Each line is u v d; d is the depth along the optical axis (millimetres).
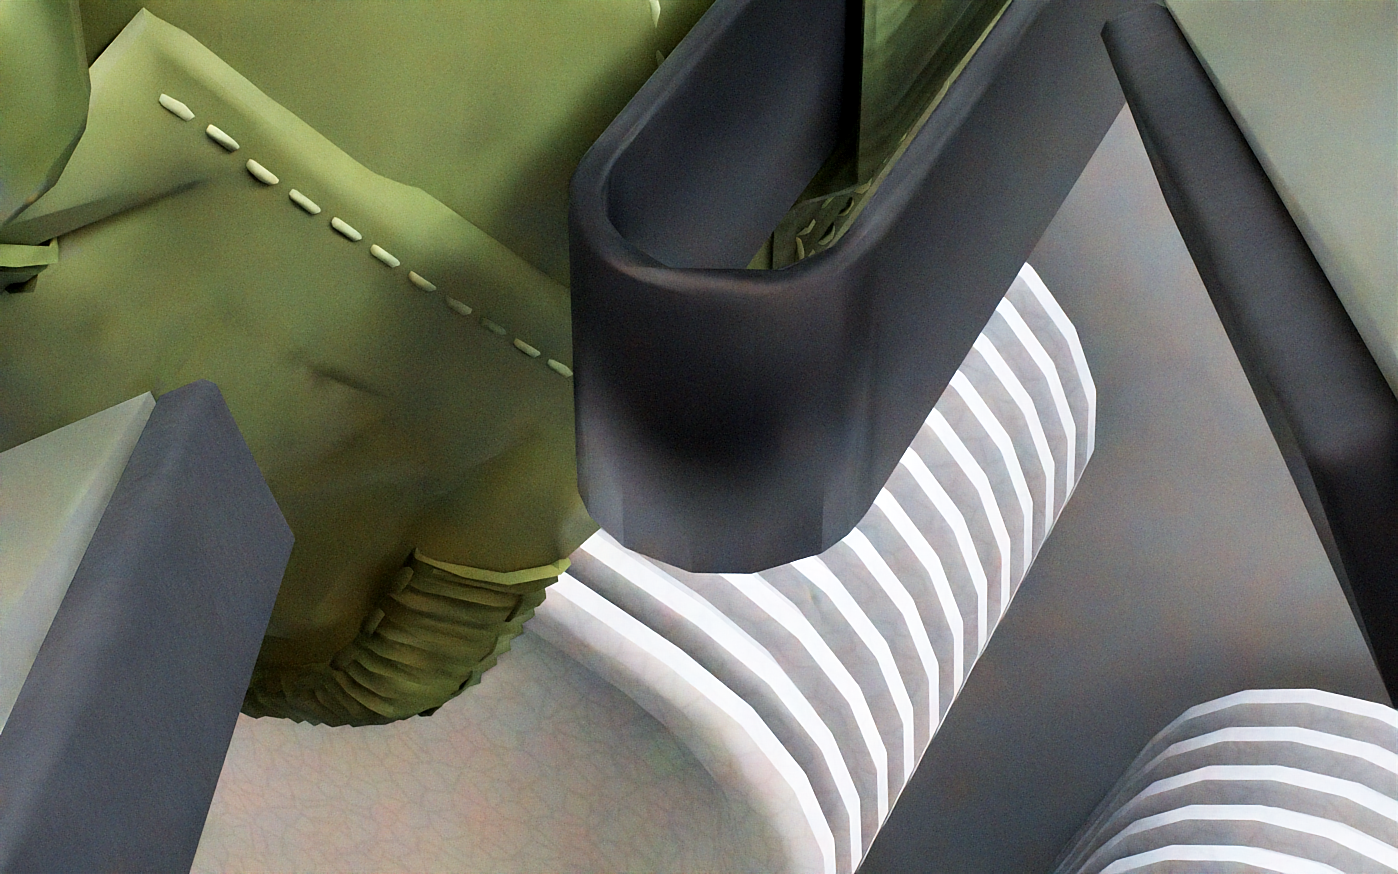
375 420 147
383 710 161
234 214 130
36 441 87
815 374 123
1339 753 318
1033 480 303
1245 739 323
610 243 121
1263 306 59
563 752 292
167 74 122
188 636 76
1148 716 359
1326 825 310
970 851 390
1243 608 341
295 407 143
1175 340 320
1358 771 317
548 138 141
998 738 373
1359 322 56
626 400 125
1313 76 68
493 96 137
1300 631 339
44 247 125
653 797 290
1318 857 310
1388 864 307
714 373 122
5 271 123
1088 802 374
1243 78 70
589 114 143
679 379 122
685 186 134
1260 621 341
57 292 130
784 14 139
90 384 137
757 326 120
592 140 144
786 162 145
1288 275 60
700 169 135
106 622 71
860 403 127
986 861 390
